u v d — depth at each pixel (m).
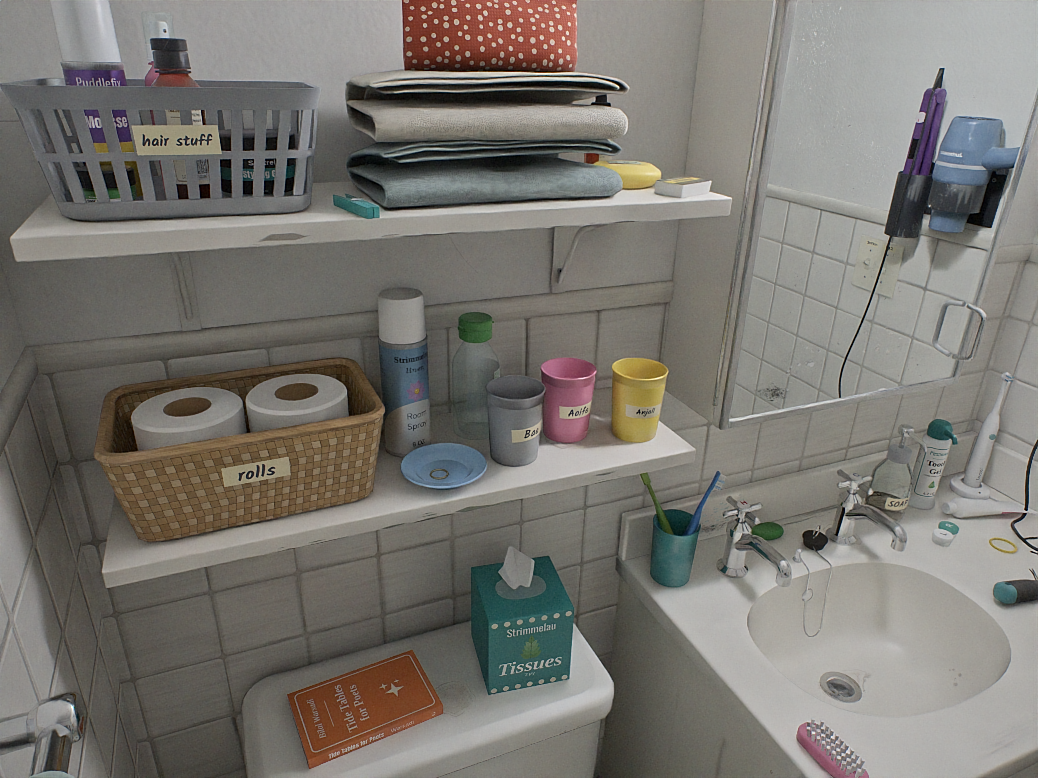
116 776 0.824
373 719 0.903
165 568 0.666
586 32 0.825
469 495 0.772
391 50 0.752
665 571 1.104
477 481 0.798
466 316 0.844
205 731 1.002
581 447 0.874
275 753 0.874
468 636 1.059
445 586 1.069
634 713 1.231
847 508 1.201
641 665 1.182
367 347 0.872
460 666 1.006
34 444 0.706
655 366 0.897
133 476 0.634
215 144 0.566
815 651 1.190
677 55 0.880
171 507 0.665
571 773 1.018
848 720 0.895
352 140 0.772
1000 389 1.302
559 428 0.874
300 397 0.773
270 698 0.948
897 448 1.259
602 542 1.162
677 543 1.075
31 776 0.388
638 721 1.222
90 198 0.568
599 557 1.173
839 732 0.879
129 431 0.756
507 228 0.666
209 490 0.672
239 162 0.580
